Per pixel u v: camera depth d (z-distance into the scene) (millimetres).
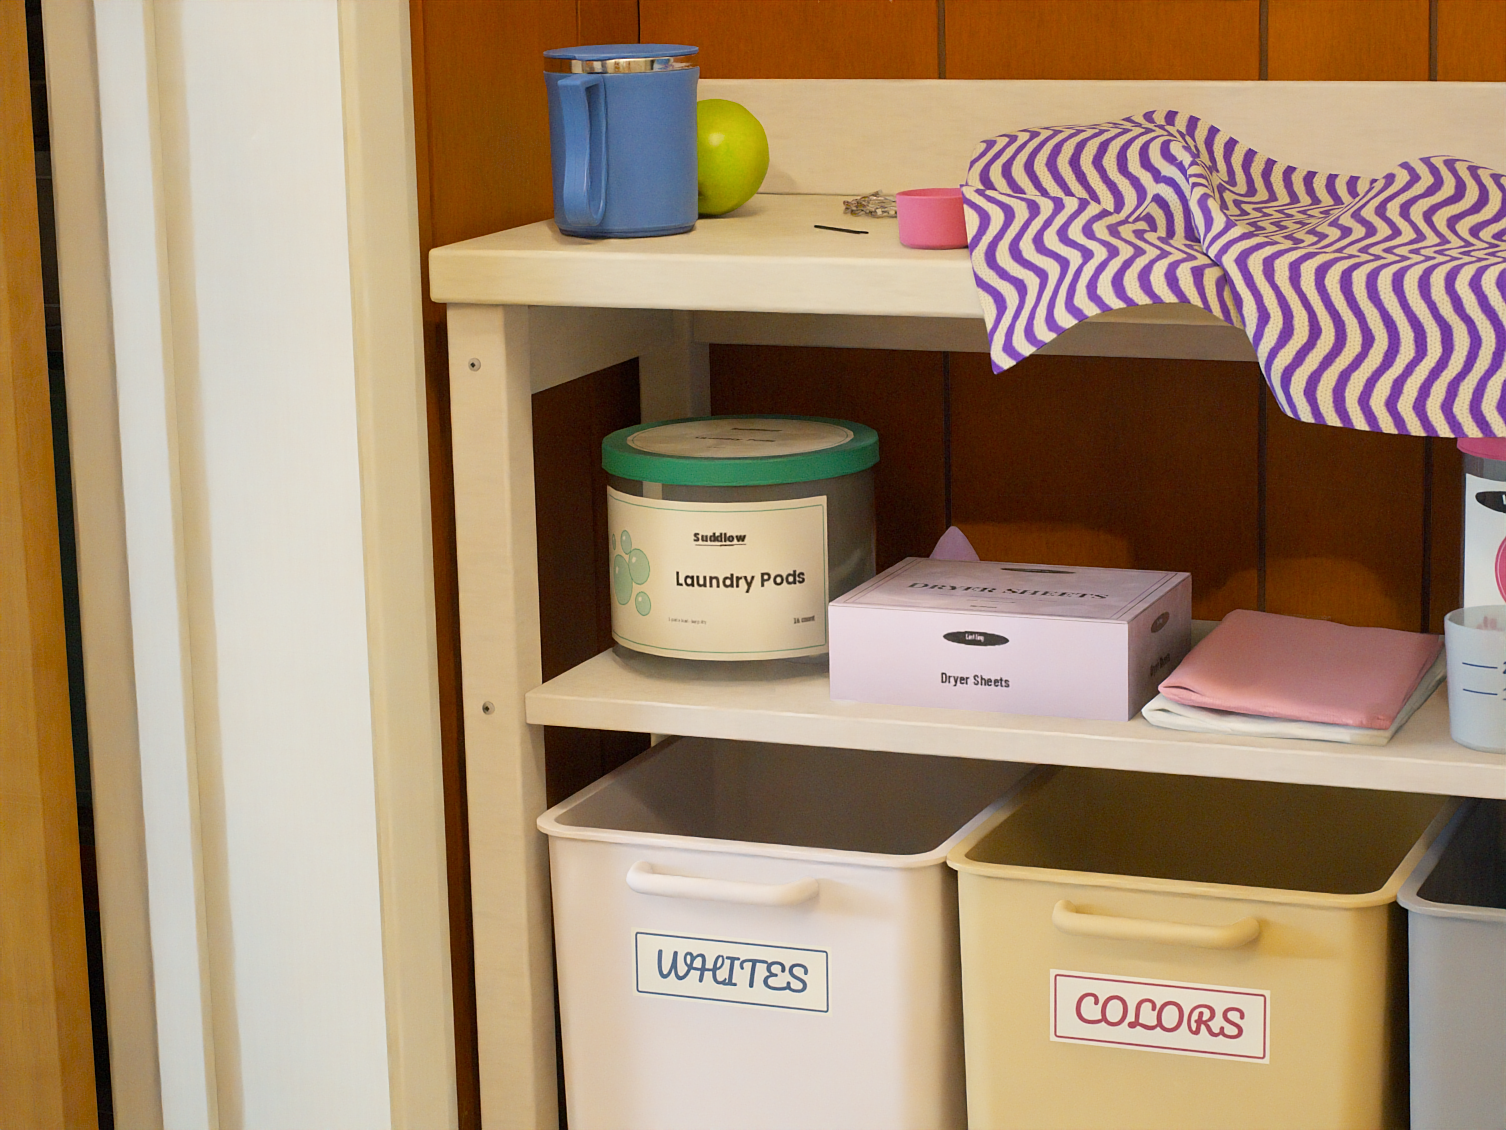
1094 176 1937
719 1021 1953
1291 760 1805
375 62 1860
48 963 1979
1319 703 1831
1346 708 1826
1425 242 1788
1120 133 1955
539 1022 2011
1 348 1909
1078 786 2090
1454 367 1694
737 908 1933
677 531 1958
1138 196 1922
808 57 2159
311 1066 1975
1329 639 1963
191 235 1898
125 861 1995
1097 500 2145
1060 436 2146
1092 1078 1874
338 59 1843
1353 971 1808
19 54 1898
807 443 1990
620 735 2230
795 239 1912
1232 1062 1842
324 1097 1976
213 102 1877
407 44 1888
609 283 1876
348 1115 1972
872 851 2187
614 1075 1986
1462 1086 1797
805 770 2195
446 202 1966
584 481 2158
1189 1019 1845
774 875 1920
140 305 1906
